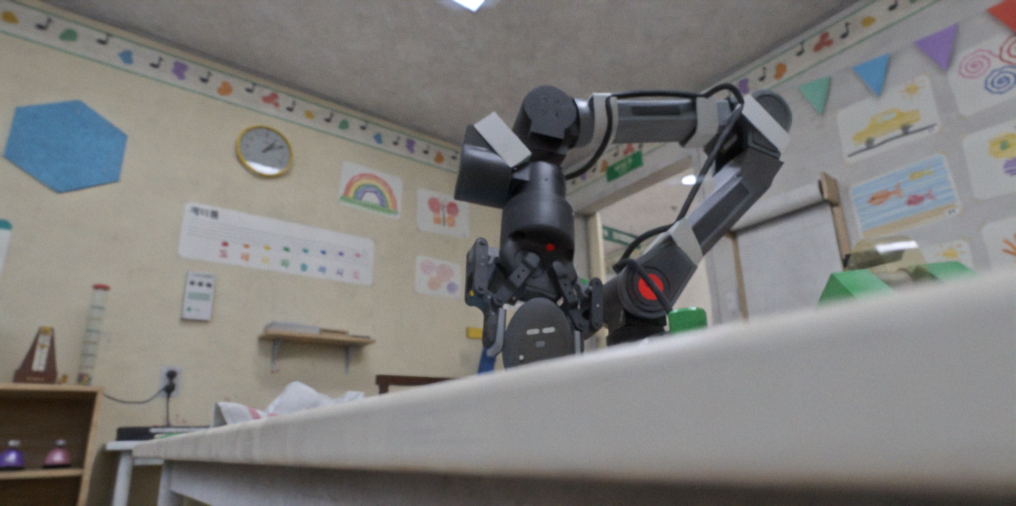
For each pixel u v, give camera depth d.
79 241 2.146
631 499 0.154
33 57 2.190
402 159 3.212
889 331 0.064
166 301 2.287
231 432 0.331
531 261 0.505
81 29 2.320
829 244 2.342
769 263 2.545
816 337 0.071
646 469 0.090
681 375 0.086
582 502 0.168
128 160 2.319
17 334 1.965
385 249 3.003
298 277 2.665
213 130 2.571
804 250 2.424
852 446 0.066
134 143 2.349
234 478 0.527
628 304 0.534
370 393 2.756
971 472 0.057
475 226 3.439
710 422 0.081
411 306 3.021
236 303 2.459
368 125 3.119
